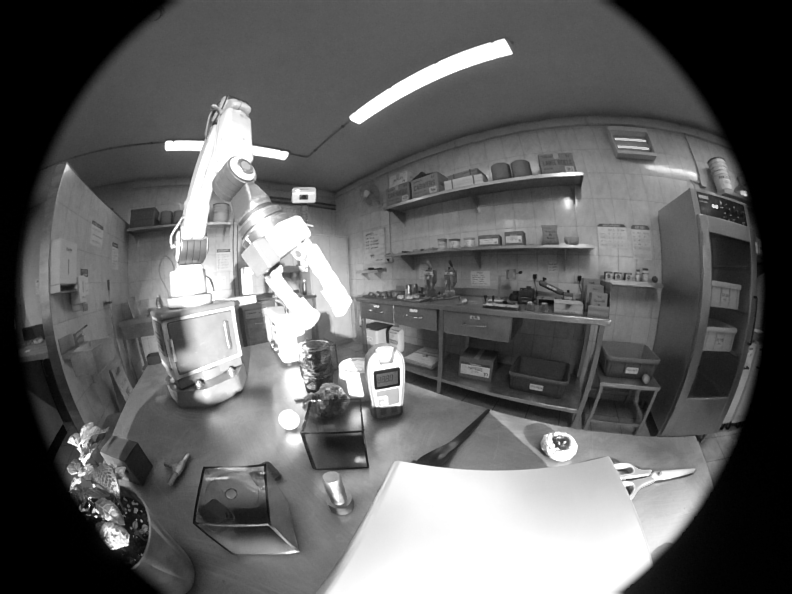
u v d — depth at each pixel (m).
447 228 2.240
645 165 0.641
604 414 1.004
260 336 2.313
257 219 0.199
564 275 1.474
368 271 2.956
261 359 0.611
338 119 1.566
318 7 0.309
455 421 0.328
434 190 1.970
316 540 0.113
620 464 0.107
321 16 0.387
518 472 0.131
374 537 0.088
